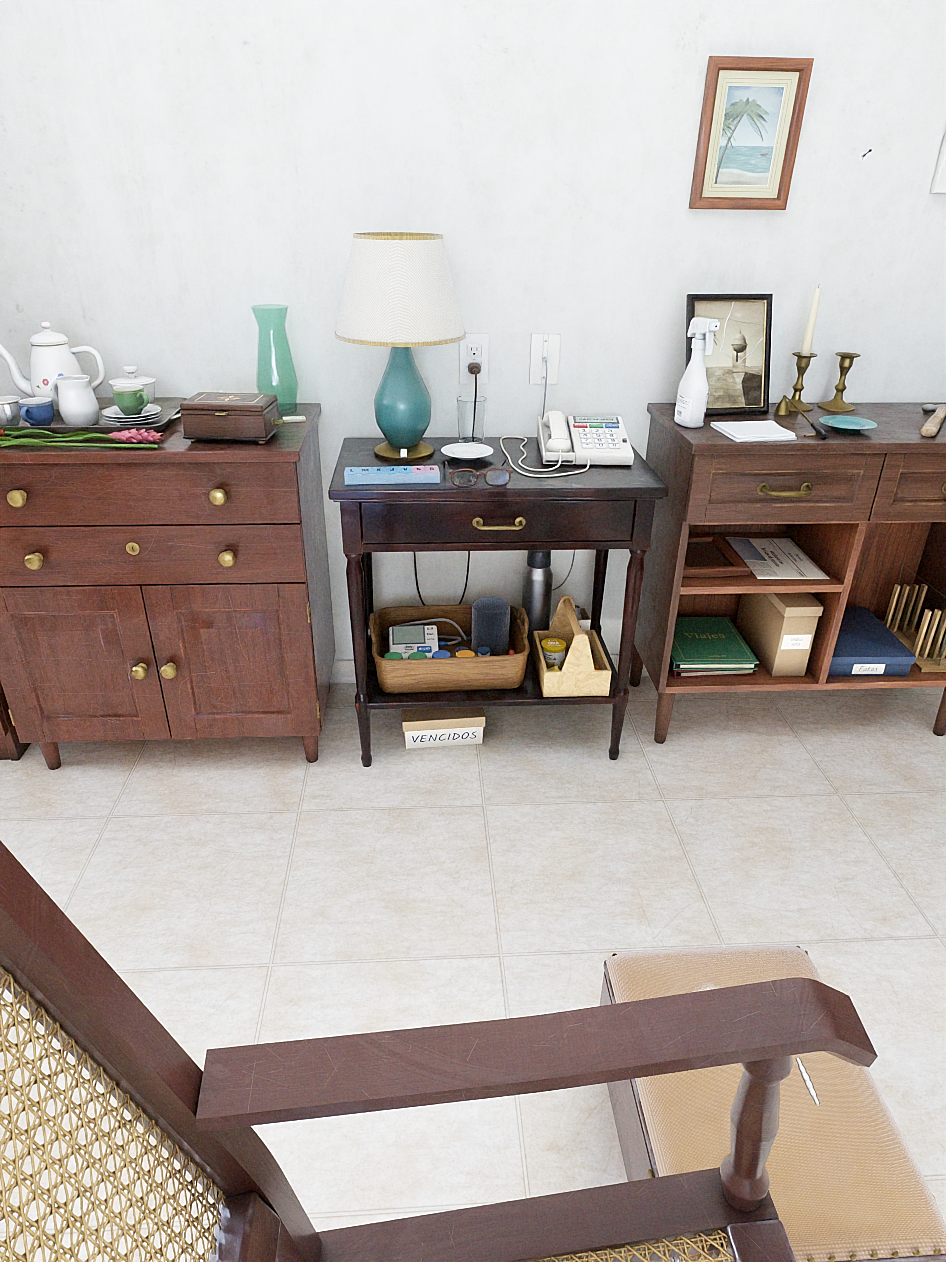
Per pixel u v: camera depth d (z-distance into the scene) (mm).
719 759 2050
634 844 1777
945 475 1761
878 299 1935
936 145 1786
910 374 2026
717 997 654
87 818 1828
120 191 1732
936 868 1725
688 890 1661
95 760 2015
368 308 1622
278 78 1654
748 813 1872
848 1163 929
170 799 1889
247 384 1939
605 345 1947
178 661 1810
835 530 1921
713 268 1879
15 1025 496
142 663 1805
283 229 1786
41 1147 485
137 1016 563
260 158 1719
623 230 1829
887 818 1863
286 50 1633
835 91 1725
